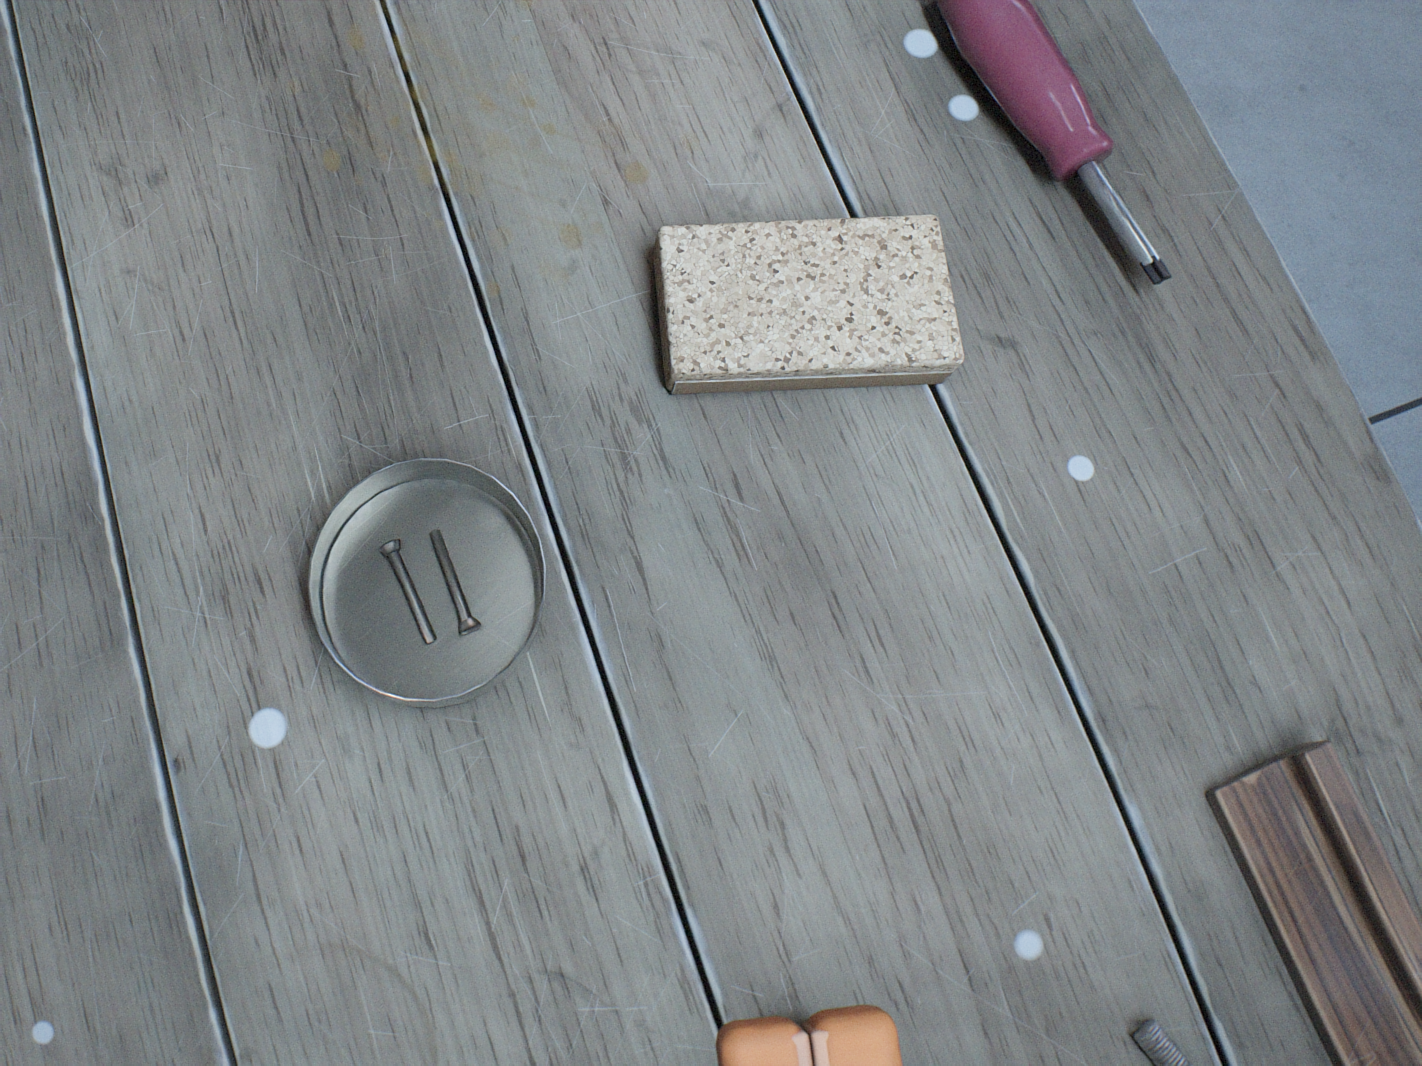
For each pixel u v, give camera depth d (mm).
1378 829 475
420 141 587
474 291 563
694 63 602
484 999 459
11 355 550
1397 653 500
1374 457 530
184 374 546
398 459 532
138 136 588
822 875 474
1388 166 1548
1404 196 1533
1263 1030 450
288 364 548
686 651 504
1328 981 448
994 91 572
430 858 477
